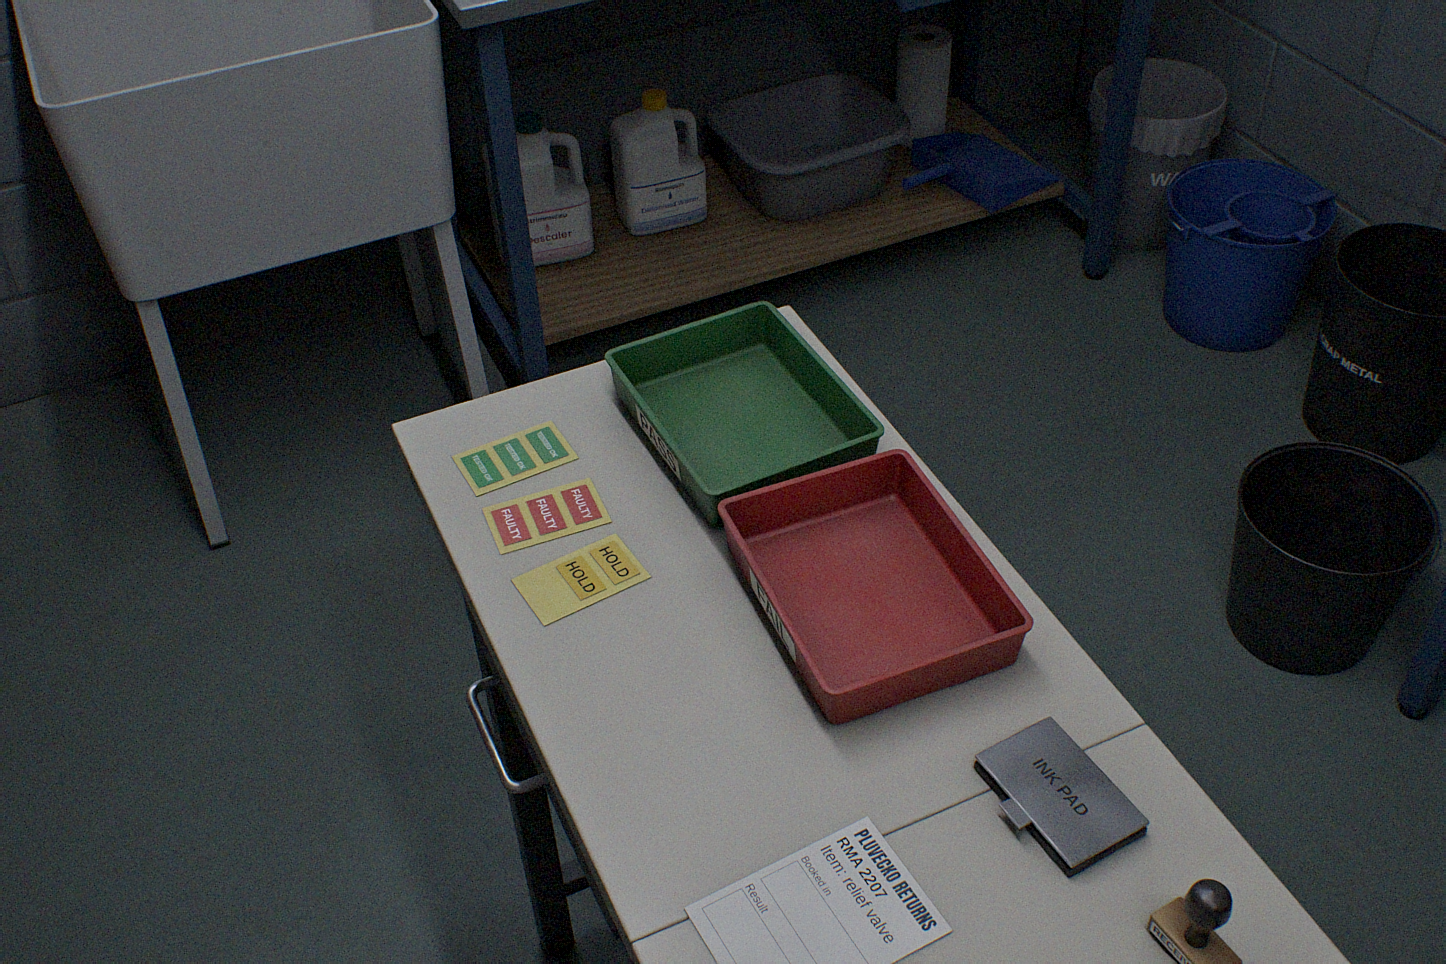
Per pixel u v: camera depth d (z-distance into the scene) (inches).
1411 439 102.43
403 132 86.99
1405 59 102.89
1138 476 103.98
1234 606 91.67
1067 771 42.11
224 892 81.20
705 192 116.33
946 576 48.47
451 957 78.01
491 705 64.31
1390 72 104.47
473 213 120.10
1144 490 102.92
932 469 105.05
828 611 47.47
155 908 80.55
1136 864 40.54
